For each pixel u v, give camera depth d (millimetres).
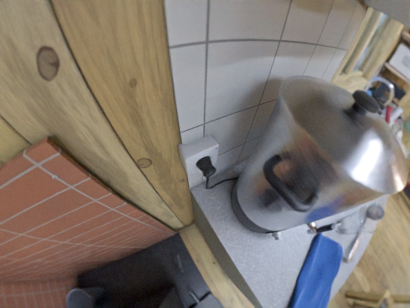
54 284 621
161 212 599
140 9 104
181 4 110
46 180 160
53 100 121
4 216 138
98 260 696
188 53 160
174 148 312
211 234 559
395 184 95
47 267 410
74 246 378
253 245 406
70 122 152
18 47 63
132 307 652
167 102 215
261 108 344
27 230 197
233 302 890
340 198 136
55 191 184
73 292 668
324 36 232
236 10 136
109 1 84
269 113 385
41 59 86
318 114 140
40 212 191
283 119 170
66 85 120
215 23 142
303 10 163
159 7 110
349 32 252
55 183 174
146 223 539
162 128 251
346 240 388
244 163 574
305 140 138
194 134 294
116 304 819
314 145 127
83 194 229
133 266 1023
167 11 111
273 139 199
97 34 102
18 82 83
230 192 506
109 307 793
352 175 105
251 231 430
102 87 146
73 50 100
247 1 130
